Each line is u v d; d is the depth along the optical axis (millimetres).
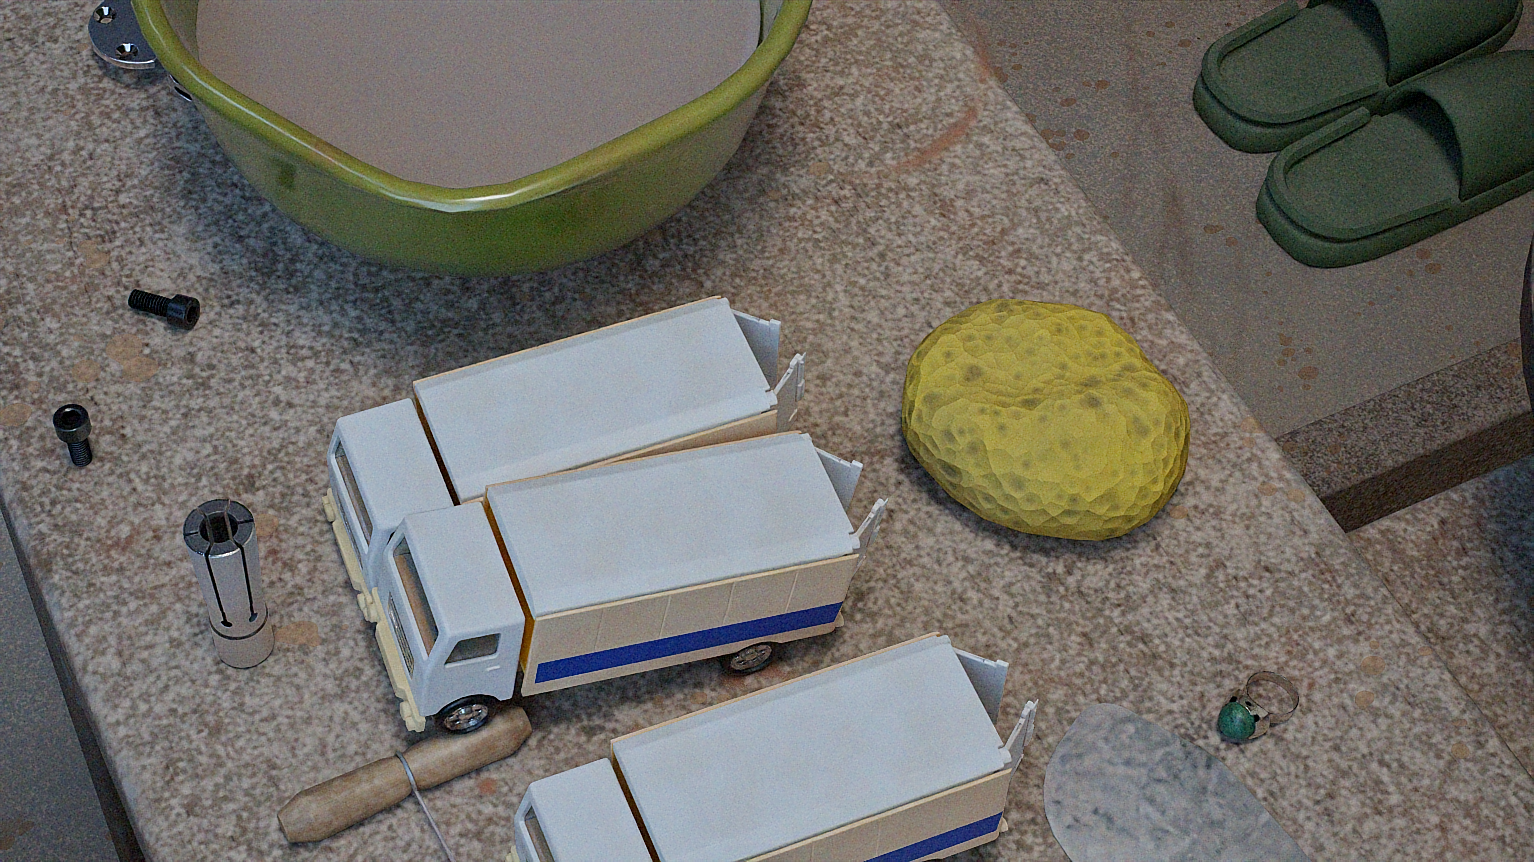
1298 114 1844
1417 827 714
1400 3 1859
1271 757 726
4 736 1559
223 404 786
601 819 654
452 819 706
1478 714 737
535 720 725
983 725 667
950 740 664
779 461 717
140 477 769
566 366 731
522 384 726
